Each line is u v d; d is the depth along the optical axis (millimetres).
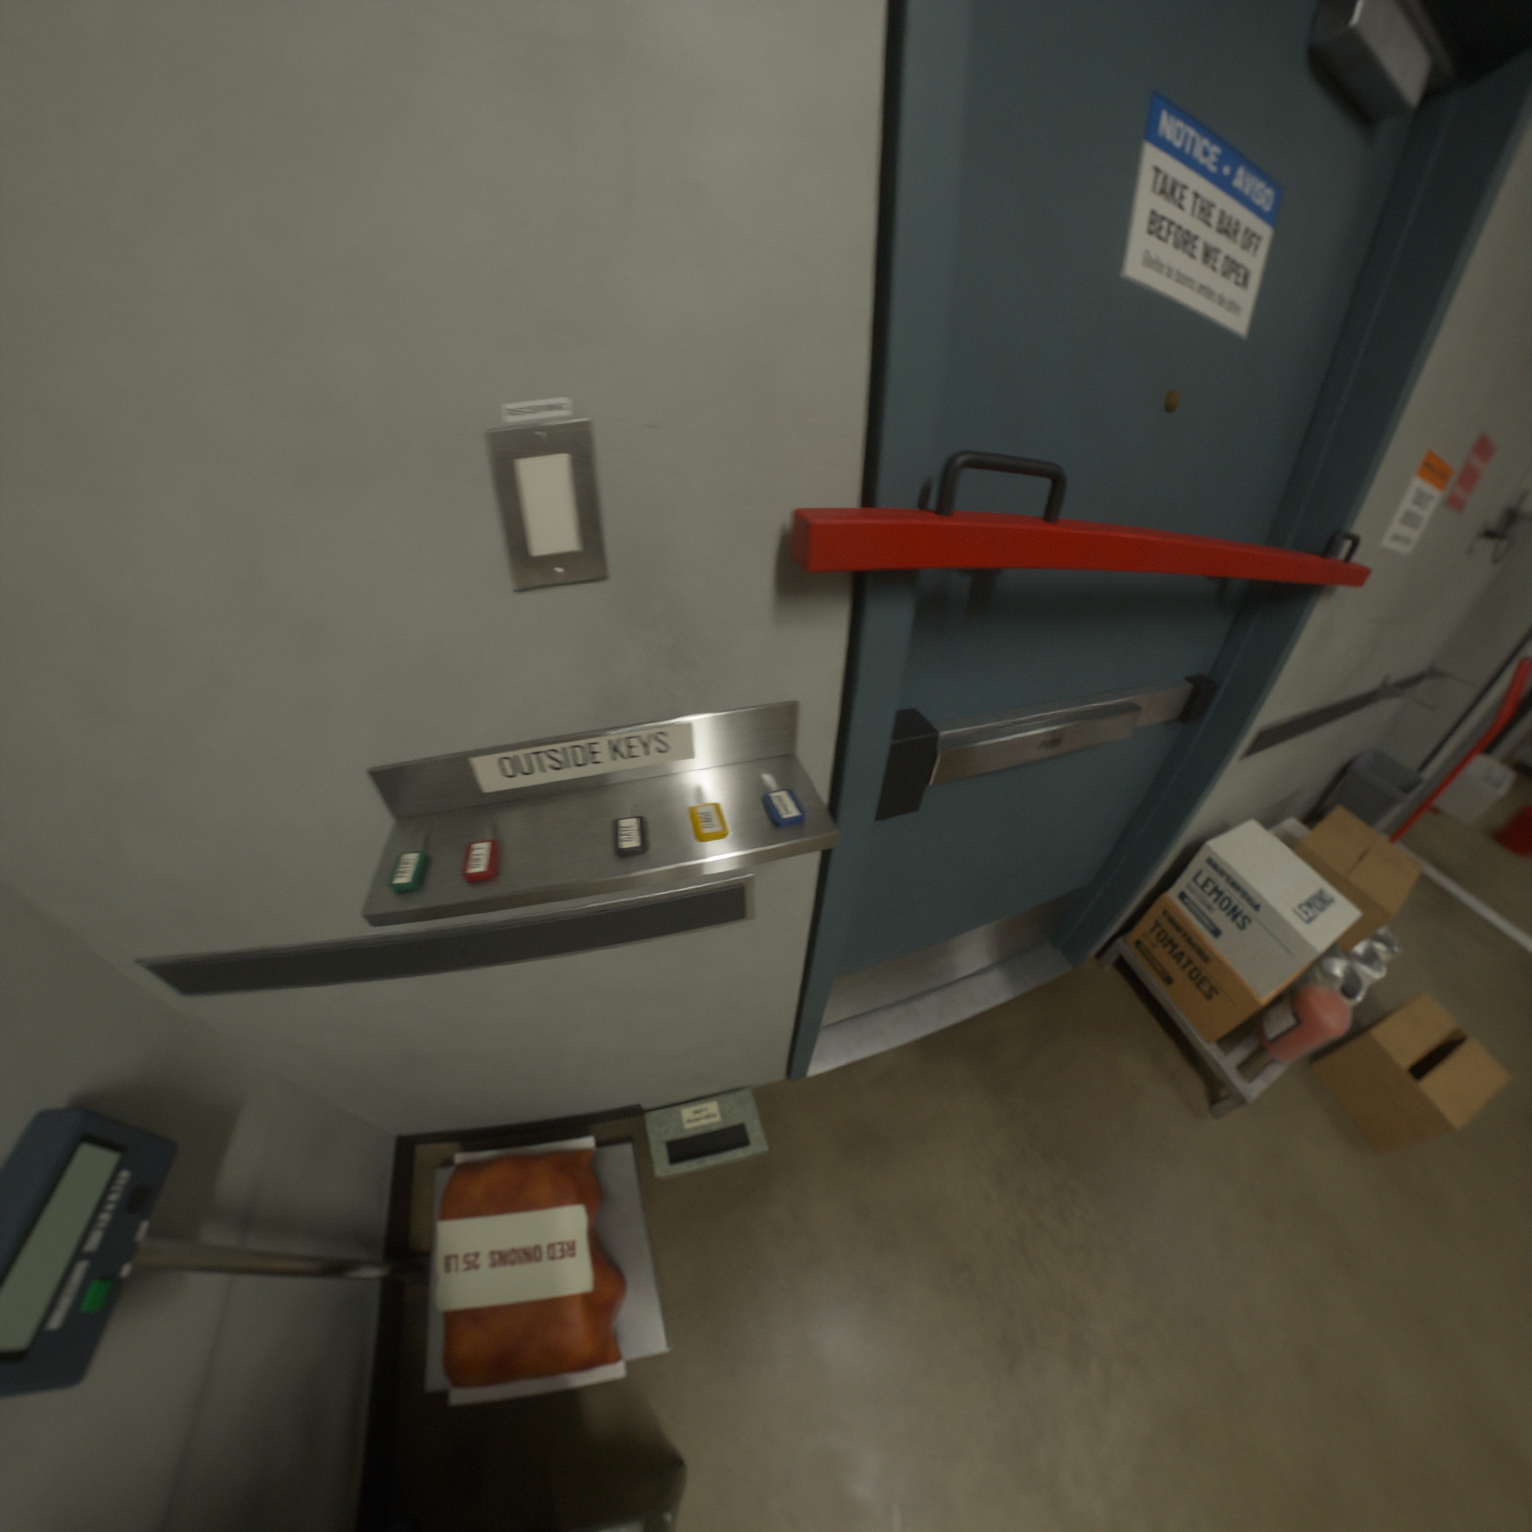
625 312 249
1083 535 371
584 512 314
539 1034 711
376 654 326
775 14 156
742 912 627
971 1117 1050
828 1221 873
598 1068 843
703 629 398
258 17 101
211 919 407
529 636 359
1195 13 213
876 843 818
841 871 625
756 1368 630
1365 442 482
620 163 194
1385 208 339
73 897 329
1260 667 754
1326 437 528
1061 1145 957
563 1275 624
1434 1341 427
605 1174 897
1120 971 1351
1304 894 850
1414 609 897
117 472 189
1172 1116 959
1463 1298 459
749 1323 700
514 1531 392
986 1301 702
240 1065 548
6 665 210
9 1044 257
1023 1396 550
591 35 148
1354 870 897
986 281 362
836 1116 1081
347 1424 414
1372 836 988
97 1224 238
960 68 179
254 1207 466
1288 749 1047
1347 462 516
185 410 190
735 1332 686
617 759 437
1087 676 735
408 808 402
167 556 229
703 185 212
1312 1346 493
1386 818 1653
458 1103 826
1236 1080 889
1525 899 1257
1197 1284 641
